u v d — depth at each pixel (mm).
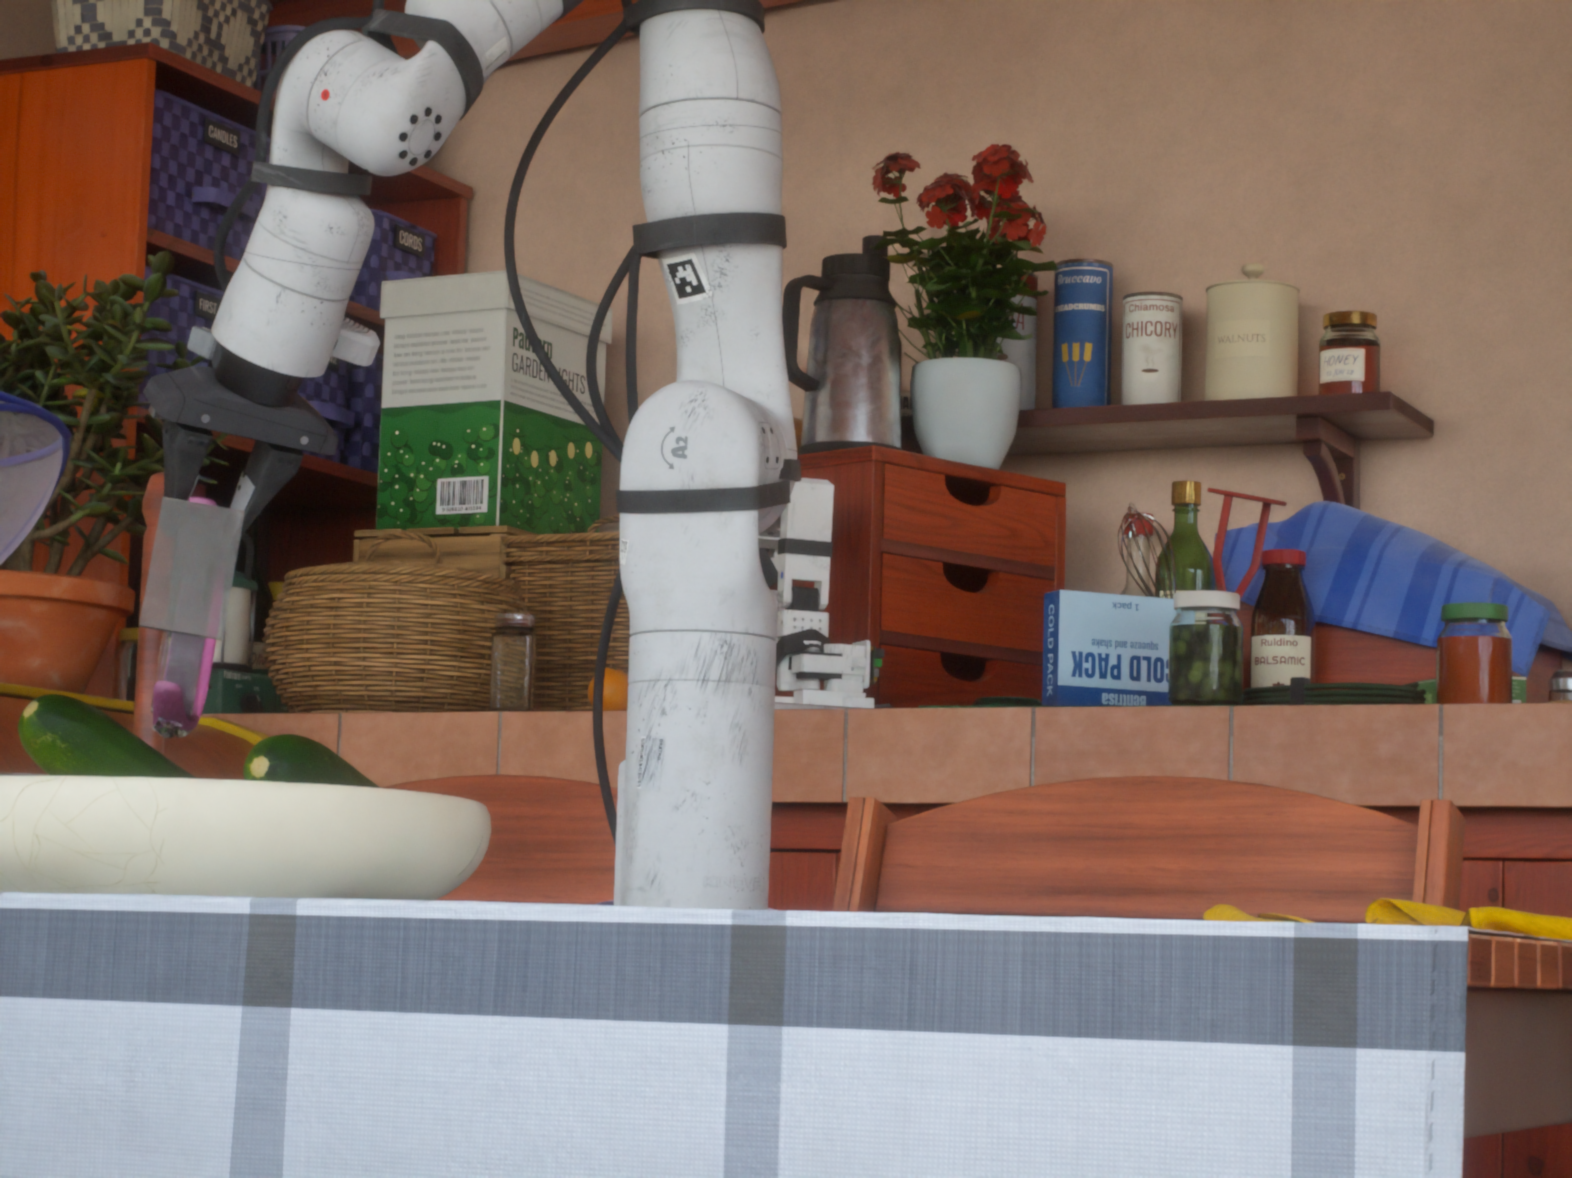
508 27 1969
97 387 3258
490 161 4481
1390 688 3089
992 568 3776
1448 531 3831
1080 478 4043
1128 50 4084
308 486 4259
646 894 1950
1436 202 3886
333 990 1406
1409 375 3875
